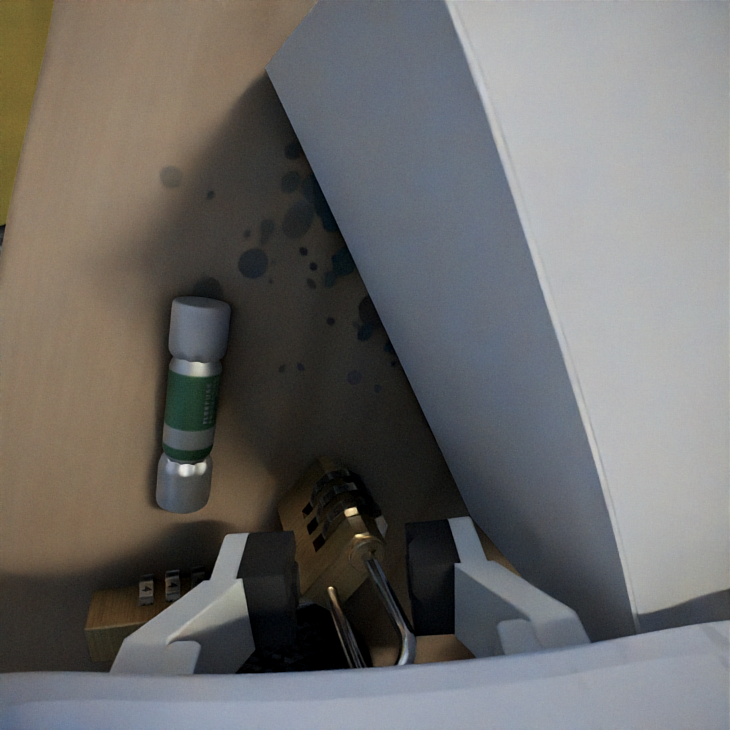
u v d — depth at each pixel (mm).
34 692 68
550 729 59
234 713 65
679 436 71
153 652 85
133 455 142
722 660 65
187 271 132
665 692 62
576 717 60
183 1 114
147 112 119
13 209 117
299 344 146
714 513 79
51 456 136
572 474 76
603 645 71
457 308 85
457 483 167
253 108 125
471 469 137
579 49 50
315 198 135
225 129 125
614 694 62
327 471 149
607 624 95
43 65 110
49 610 148
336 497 135
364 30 64
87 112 115
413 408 162
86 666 157
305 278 141
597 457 67
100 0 109
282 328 143
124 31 112
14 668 150
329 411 154
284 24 121
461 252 72
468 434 121
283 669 141
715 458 75
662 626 84
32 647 150
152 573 153
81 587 148
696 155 58
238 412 146
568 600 113
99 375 133
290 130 129
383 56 63
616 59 52
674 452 71
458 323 88
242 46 120
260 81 124
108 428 138
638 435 68
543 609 89
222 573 106
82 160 118
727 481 77
